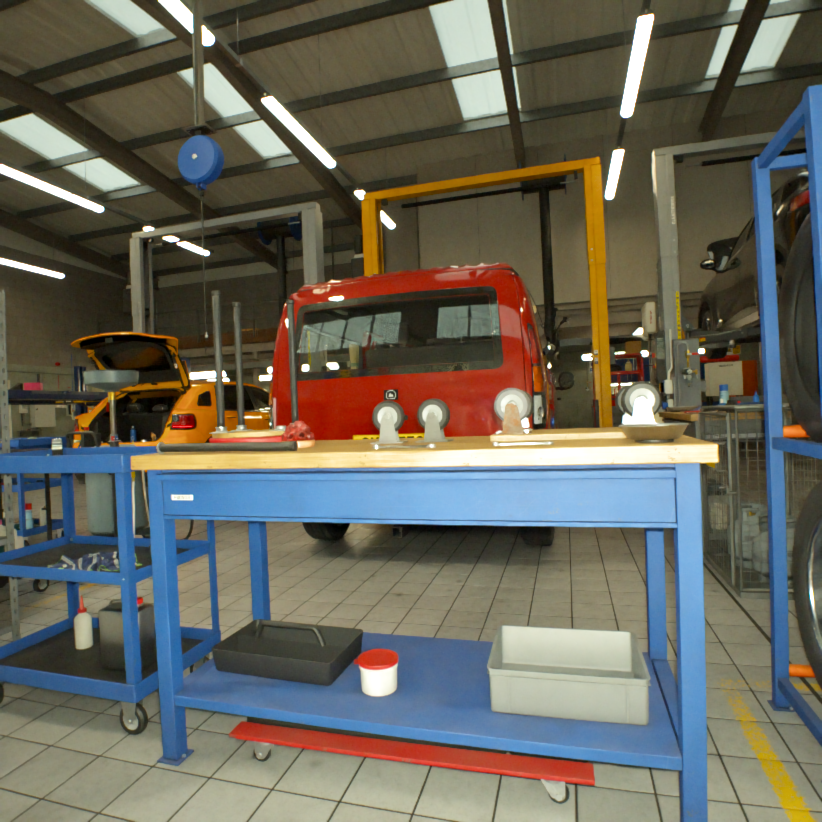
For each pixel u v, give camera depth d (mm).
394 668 1544
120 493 1665
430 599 2884
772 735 1560
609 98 8999
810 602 1683
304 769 1520
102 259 15039
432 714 1421
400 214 12400
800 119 1384
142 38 7467
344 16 7233
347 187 11875
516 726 1349
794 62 8146
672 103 9172
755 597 2651
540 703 1383
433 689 1551
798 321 1701
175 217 13139
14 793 1437
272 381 3786
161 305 17121
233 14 7053
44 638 2147
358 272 7773
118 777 1502
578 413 13651
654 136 9867
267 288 16055
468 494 1315
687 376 4540
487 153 10715
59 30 7182
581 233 10254
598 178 6829
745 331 5778
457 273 3416
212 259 16041
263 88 5859
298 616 2713
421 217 11122
